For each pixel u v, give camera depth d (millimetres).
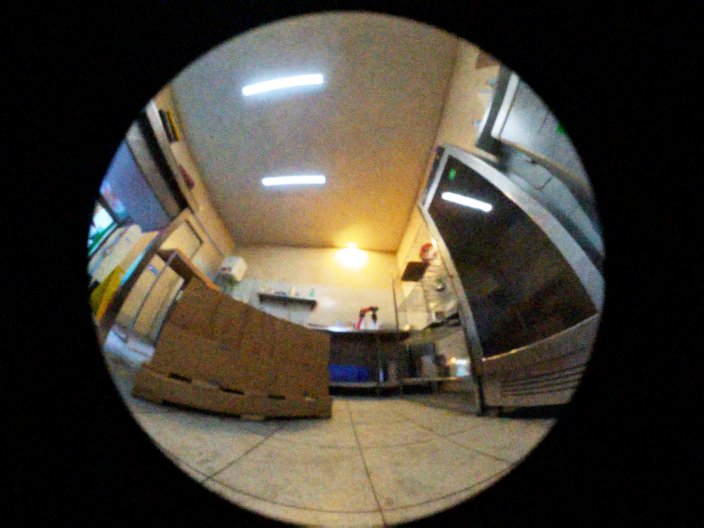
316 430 453
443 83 1033
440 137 1520
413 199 2539
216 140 1645
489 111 548
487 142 725
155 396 211
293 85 1208
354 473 196
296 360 717
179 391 281
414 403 958
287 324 771
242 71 925
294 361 707
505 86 366
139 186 288
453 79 910
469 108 884
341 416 686
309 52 872
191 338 397
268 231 3308
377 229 3161
